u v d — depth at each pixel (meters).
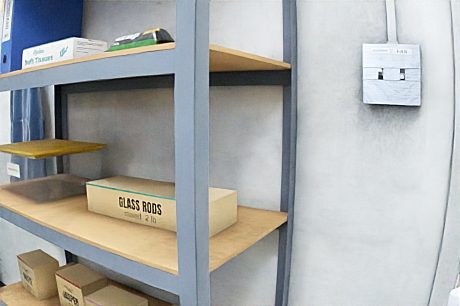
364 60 0.717
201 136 0.530
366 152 0.780
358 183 0.796
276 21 0.853
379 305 0.788
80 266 1.080
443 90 0.676
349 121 0.793
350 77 0.780
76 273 1.028
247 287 0.974
